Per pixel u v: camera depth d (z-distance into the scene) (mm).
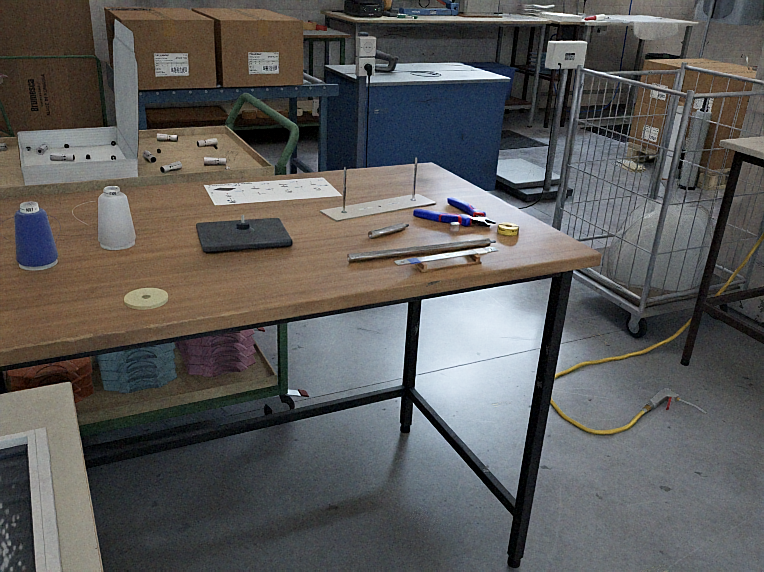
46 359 1090
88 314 1121
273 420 2070
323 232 1487
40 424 883
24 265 1253
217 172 1899
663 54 7571
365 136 3867
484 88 4063
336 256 1376
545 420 1642
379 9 5591
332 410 2149
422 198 1708
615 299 2946
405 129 3953
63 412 907
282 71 3514
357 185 1790
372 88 3773
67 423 887
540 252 1444
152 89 3294
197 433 1984
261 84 3496
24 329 1070
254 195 1680
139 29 3169
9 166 1931
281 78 3526
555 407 2465
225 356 2298
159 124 5163
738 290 3064
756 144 2411
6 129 5013
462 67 4383
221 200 1637
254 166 2040
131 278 1245
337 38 5349
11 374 2019
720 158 4867
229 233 1408
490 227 1561
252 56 3424
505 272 1363
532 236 1524
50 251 1261
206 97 3459
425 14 5954
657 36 6572
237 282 1251
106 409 2037
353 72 4014
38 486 753
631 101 7534
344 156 4144
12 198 1585
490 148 4245
